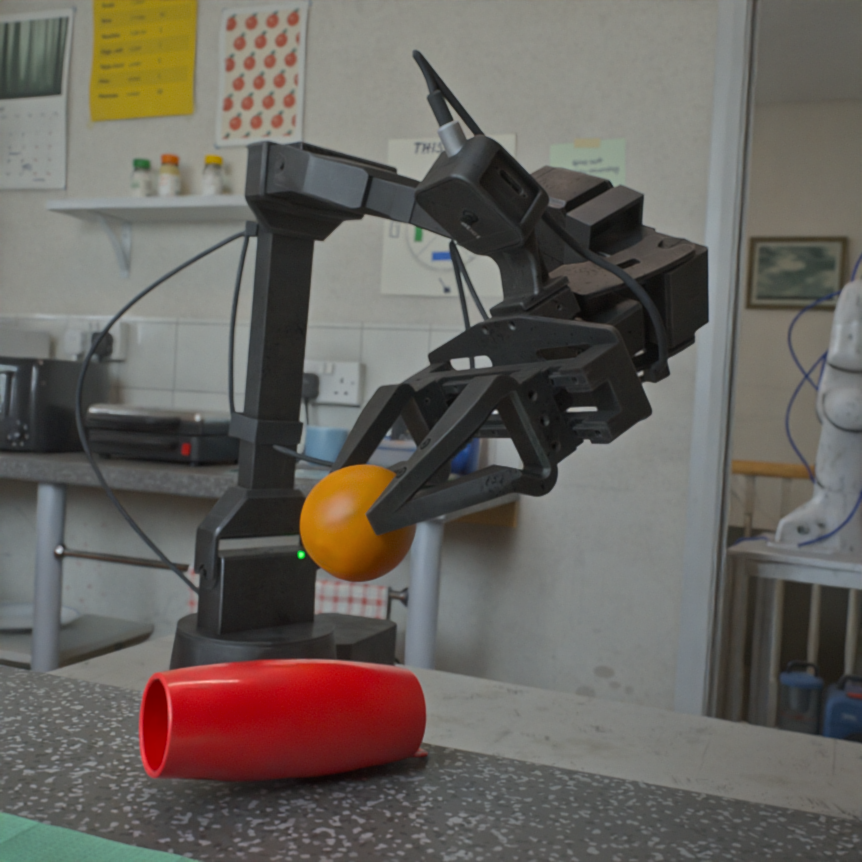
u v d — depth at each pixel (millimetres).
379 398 469
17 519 2349
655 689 1833
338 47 2048
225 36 2129
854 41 3403
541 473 405
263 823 323
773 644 3232
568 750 760
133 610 2236
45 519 1816
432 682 926
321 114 2062
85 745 384
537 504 1908
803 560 2134
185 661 730
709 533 1785
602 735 800
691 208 1804
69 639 2033
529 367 420
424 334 1978
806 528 2256
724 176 1769
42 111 2307
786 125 4087
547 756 745
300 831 318
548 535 1901
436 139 1969
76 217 2208
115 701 440
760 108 4122
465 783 367
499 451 1926
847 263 4011
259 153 700
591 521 1872
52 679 467
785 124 4089
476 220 442
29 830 306
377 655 889
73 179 2284
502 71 1926
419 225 618
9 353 2133
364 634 876
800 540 2279
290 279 752
